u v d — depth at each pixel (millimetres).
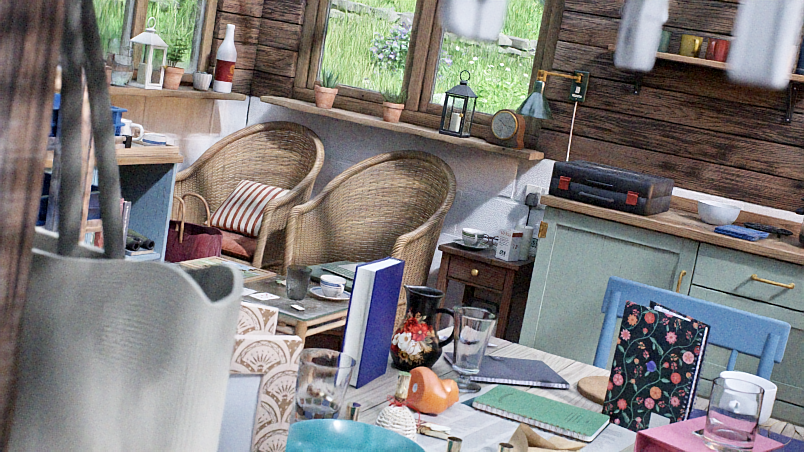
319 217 4532
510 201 4572
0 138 537
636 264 3856
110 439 593
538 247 4005
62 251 603
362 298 1888
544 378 2120
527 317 4045
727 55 4030
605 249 3902
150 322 577
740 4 4149
